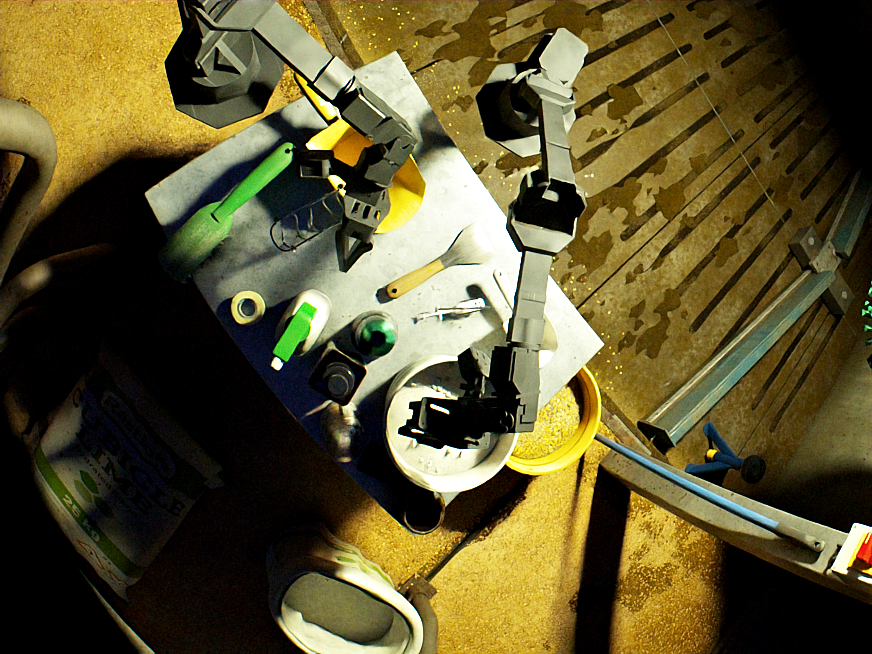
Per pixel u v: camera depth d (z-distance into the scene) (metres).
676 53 2.419
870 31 3.362
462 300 0.847
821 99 3.151
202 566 0.588
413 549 1.014
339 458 0.543
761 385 2.286
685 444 1.931
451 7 1.687
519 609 1.138
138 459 0.489
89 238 0.630
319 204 0.709
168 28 0.866
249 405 0.852
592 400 1.282
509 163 1.727
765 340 2.119
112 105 0.728
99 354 0.517
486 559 1.138
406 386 0.670
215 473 0.651
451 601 1.022
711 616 1.549
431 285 0.815
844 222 2.846
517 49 1.842
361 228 0.545
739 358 2.039
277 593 0.559
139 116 0.787
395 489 0.643
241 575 0.661
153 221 0.781
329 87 0.504
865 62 3.505
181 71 0.561
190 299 0.814
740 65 2.706
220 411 0.792
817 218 2.868
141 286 0.720
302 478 0.886
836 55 3.396
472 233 0.887
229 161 0.611
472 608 1.052
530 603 1.164
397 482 0.673
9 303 0.267
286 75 1.100
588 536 1.366
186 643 0.413
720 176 2.424
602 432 1.511
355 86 0.529
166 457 0.554
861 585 0.725
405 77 0.861
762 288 2.451
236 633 0.560
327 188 0.724
